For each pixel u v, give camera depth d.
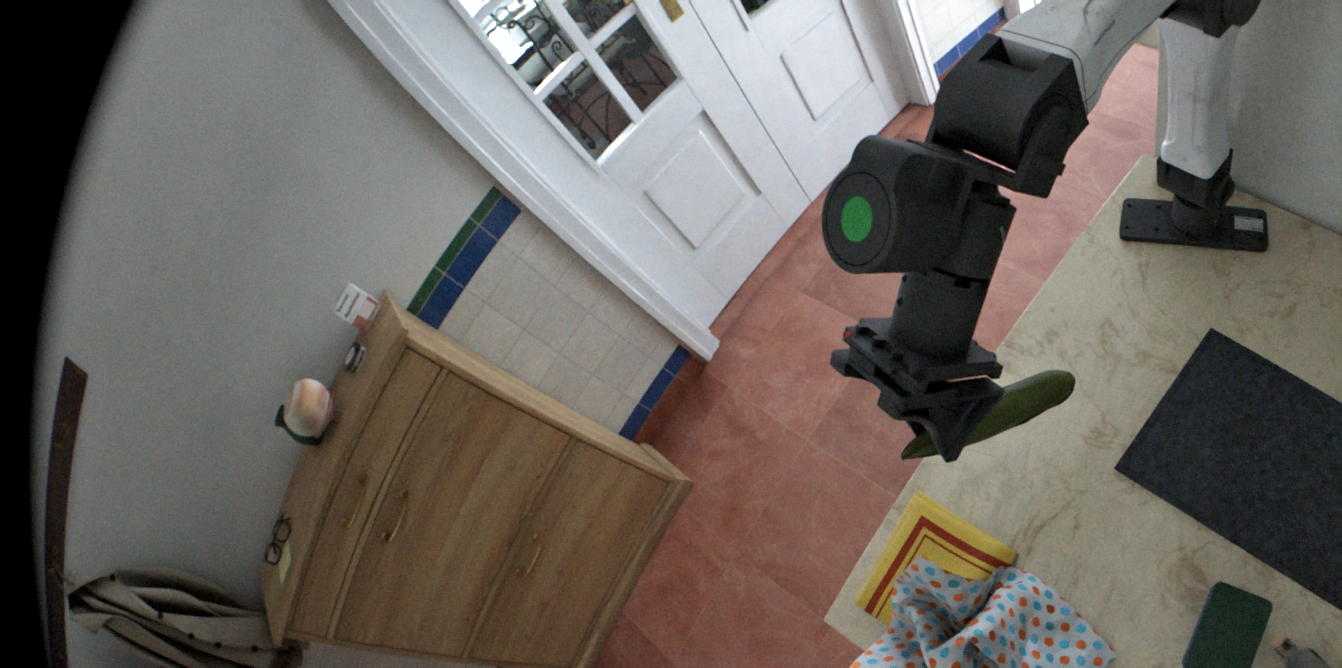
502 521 1.015
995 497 0.654
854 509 1.583
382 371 0.621
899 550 0.628
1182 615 0.610
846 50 1.693
